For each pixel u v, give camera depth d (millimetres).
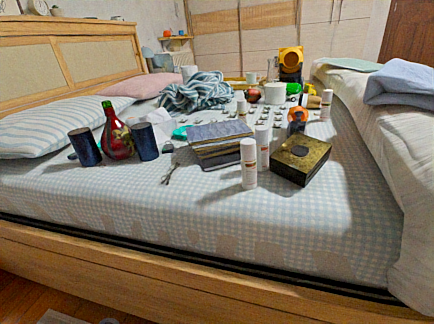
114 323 682
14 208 716
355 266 414
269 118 902
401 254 299
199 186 523
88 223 621
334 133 720
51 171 665
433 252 260
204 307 560
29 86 1098
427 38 2920
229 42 3132
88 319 755
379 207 410
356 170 523
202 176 560
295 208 437
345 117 838
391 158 382
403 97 497
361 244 389
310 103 932
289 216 431
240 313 522
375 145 495
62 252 643
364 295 440
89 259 613
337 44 2745
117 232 598
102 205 561
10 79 1018
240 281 462
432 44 2935
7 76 1006
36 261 752
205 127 683
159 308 648
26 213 701
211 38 3173
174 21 2817
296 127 598
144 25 2240
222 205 474
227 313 541
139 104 1341
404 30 2953
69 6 1465
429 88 459
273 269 521
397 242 371
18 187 653
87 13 1601
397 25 2945
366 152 593
